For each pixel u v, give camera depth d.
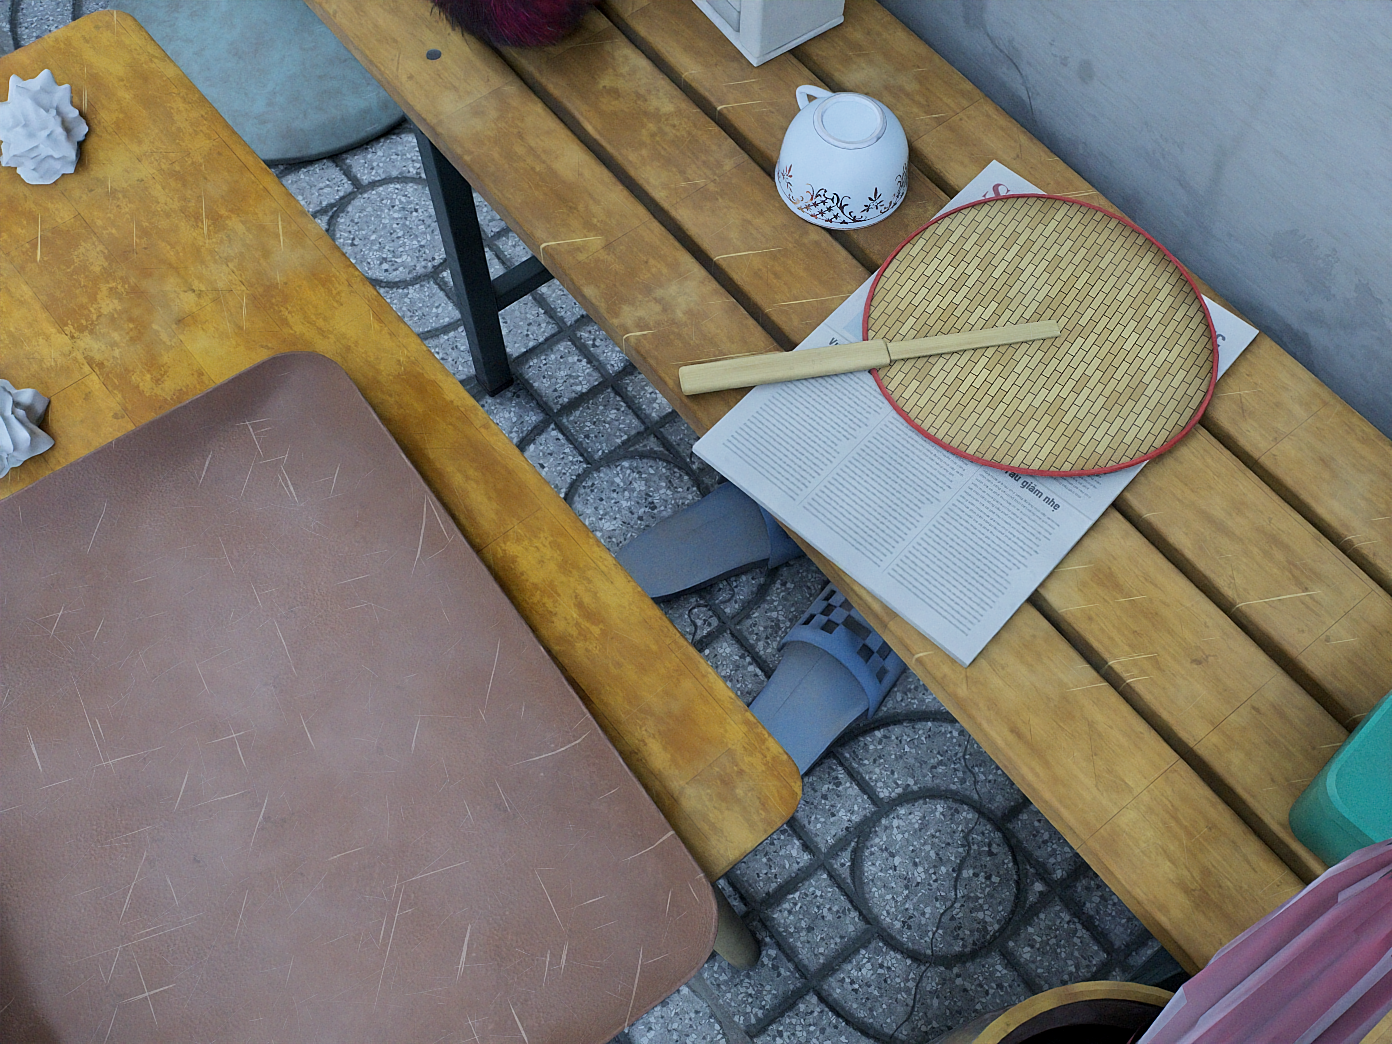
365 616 0.633
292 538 0.651
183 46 1.420
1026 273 0.842
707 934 0.554
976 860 1.086
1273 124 0.786
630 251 0.859
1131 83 0.858
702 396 0.811
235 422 0.676
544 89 0.926
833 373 0.808
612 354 1.301
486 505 0.663
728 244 0.862
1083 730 0.719
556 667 0.603
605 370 1.292
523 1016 0.555
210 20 1.430
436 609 0.635
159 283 0.721
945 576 0.753
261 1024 0.552
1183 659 0.738
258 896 0.575
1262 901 0.680
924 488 0.778
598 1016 0.551
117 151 0.761
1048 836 1.096
